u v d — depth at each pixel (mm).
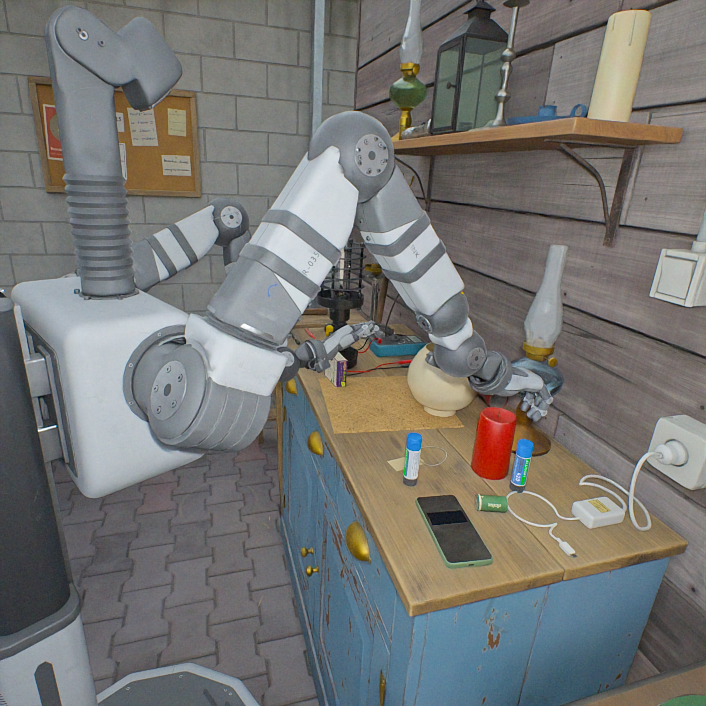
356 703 955
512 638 719
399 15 1677
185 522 1940
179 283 3285
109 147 538
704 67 688
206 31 2831
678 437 704
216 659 1407
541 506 797
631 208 818
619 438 866
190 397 441
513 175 1116
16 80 2661
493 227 1206
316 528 1245
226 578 1685
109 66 503
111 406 508
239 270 479
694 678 589
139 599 1586
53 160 2827
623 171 821
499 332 1203
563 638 759
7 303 462
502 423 823
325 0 2949
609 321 968
